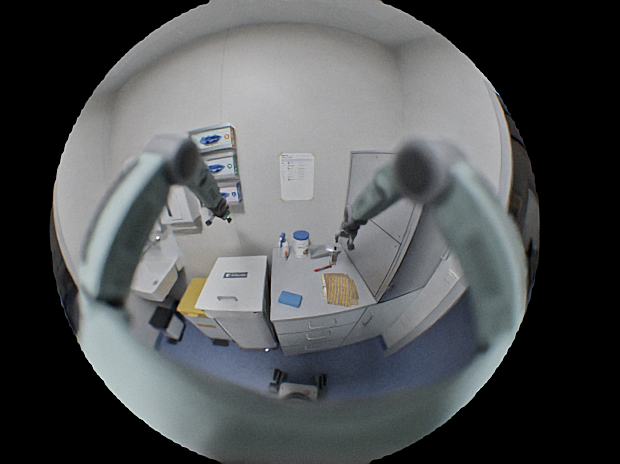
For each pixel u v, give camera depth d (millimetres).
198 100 511
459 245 99
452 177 92
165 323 837
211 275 790
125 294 97
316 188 873
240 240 999
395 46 284
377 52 386
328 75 524
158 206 169
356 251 813
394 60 401
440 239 434
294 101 604
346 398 606
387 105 616
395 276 491
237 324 710
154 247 931
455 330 783
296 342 760
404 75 438
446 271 507
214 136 582
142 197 128
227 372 803
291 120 659
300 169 804
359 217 380
